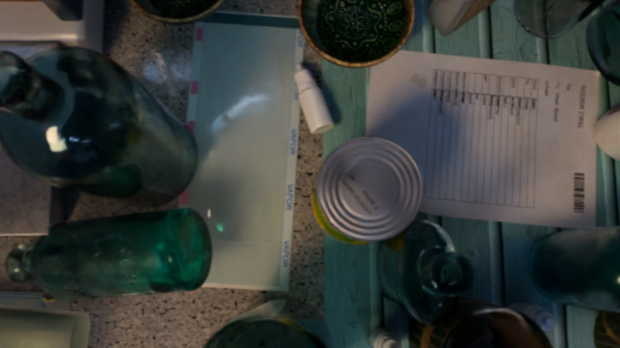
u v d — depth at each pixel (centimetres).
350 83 54.1
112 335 50.8
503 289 52.1
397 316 51.5
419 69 54.4
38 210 45.9
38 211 45.9
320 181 42.7
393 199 42.6
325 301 51.5
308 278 52.0
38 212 45.9
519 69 54.7
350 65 50.1
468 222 52.8
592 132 53.7
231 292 51.6
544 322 45.8
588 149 53.9
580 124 54.2
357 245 52.2
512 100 54.3
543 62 55.0
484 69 54.6
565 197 53.3
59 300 50.9
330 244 52.2
